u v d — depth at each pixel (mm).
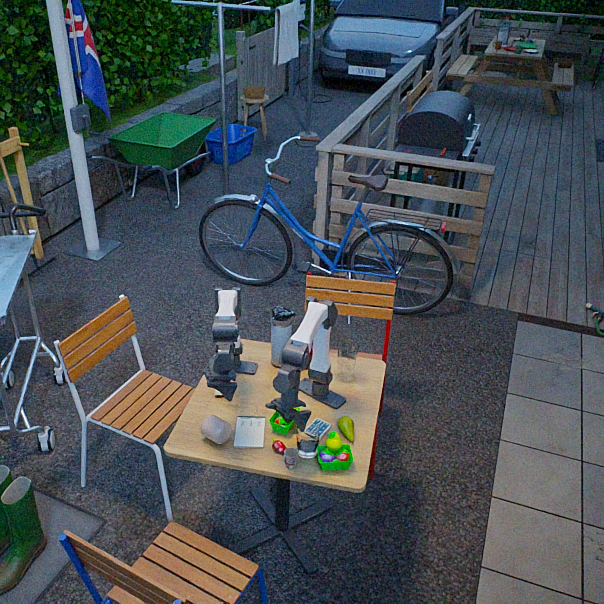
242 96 7237
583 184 6361
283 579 2606
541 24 10008
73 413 3422
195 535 2240
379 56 8645
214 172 6479
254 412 2363
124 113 6415
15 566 2550
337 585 2587
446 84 9801
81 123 4445
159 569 2124
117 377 3685
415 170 5828
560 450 3250
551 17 11014
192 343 3979
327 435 2268
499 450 3242
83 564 1907
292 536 2739
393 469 3122
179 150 5482
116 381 3655
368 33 8860
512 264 4919
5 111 4845
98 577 2600
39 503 2897
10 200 4683
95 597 2008
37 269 4612
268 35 8061
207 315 4250
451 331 4138
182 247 5073
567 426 3401
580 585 2606
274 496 2968
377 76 8795
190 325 4147
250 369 2561
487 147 7283
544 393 3626
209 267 4805
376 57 8659
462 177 5193
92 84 4404
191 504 2921
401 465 3145
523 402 3559
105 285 4557
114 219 5494
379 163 6221
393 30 8876
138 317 4216
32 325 4117
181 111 6706
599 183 6389
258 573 2154
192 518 2855
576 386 3684
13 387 3595
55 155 5323
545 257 5026
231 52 9066
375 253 5037
